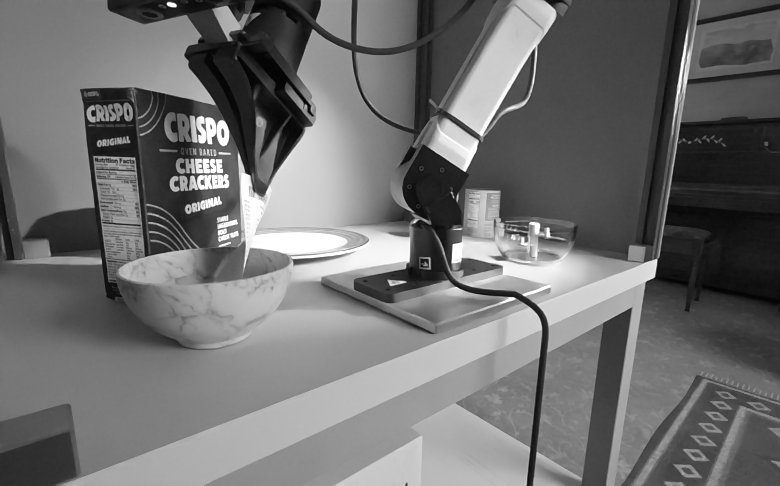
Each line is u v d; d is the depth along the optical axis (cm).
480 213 85.4
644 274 67.1
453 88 44.6
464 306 40.8
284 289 33.6
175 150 42.3
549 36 80.1
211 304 28.4
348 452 31.4
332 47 88.2
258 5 37.4
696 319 244.1
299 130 39.9
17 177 59.2
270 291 31.4
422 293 43.7
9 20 56.0
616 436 75.3
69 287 47.1
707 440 133.3
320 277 53.8
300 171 88.2
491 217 85.7
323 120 89.8
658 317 245.9
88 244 66.0
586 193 78.3
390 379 31.7
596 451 77.1
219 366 29.9
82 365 29.5
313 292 47.5
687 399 157.5
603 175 75.5
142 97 37.9
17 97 57.8
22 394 25.8
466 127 43.9
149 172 39.3
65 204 63.3
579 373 176.0
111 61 64.0
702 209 296.2
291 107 37.8
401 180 43.9
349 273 52.0
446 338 35.7
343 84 91.5
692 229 263.5
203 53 33.4
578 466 120.9
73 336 34.3
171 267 37.2
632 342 72.1
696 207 298.8
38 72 58.8
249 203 37.1
